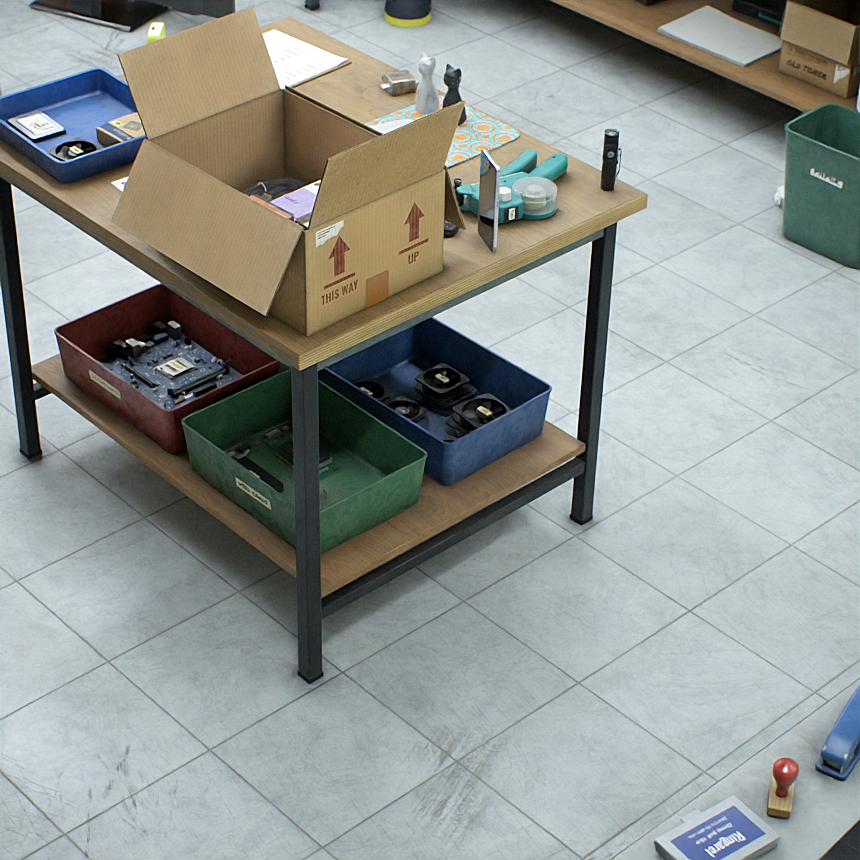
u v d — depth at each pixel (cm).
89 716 351.8
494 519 377.3
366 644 368.8
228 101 337.9
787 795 213.8
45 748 345.2
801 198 482.0
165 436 379.2
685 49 533.4
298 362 313.5
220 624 372.4
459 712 354.8
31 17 589.7
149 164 326.0
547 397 382.9
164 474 377.4
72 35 579.9
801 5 509.6
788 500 406.7
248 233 311.4
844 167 467.8
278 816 333.6
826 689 361.4
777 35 542.2
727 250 487.4
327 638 369.9
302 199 333.5
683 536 396.6
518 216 346.5
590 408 382.2
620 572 387.1
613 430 425.3
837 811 214.1
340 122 336.9
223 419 379.0
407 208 319.8
